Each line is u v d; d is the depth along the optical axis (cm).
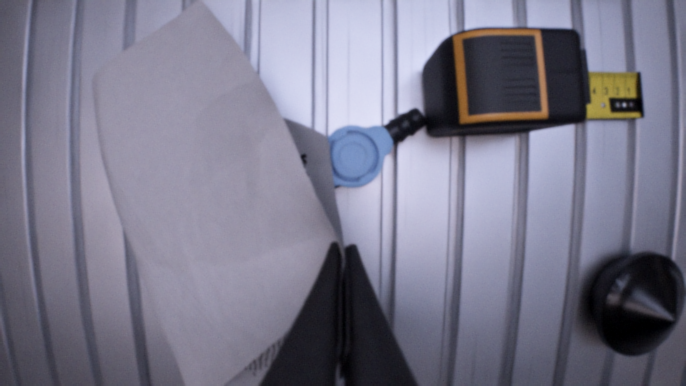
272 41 22.9
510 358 24.8
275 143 14.9
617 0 22.2
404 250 23.8
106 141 20.2
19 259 24.3
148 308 24.4
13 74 23.2
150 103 19.9
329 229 13.9
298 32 22.8
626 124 22.9
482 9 22.5
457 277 24.4
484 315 24.1
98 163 23.6
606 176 23.3
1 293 25.1
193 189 18.0
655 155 23.1
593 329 24.1
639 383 24.5
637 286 20.1
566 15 22.4
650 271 20.2
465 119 16.7
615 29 22.4
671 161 23.1
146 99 20.1
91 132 23.5
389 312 25.4
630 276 20.5
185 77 19.7
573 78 15.8
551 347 24.3
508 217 23.6
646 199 23.3
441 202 23.6
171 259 18.8
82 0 23.5
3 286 25.4
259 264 16.9
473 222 23.6
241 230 16.8
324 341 9.5
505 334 25.5
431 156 23.3
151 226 19.2
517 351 24.3
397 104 23.1
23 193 23.9
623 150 23.1
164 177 18.8
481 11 22.5
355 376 8.9
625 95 22.2
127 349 24.7
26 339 24.9
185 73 19.8
